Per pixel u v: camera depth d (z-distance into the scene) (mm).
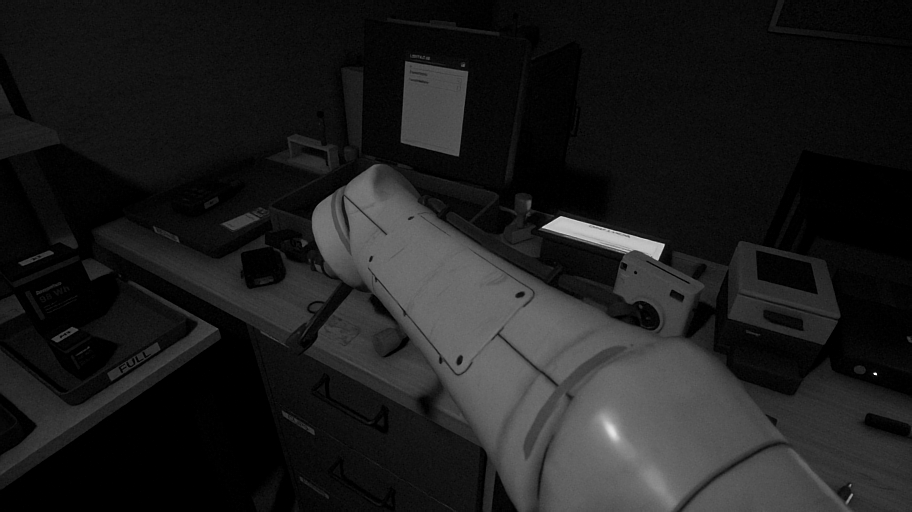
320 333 791
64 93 934
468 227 284
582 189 2436
